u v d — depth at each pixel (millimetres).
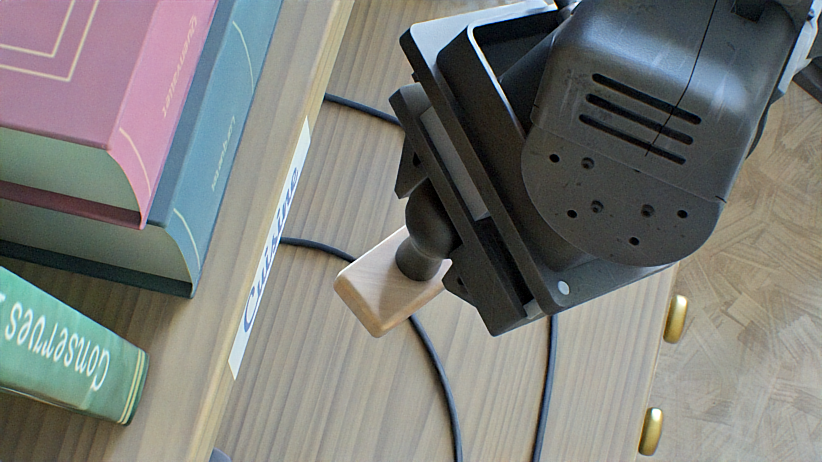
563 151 457
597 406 714
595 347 724
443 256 595
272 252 379
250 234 366
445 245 589
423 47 553
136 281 360
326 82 397
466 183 554
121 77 291
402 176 610
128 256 353
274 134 375
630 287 734
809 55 457
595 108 433
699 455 1525
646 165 438
